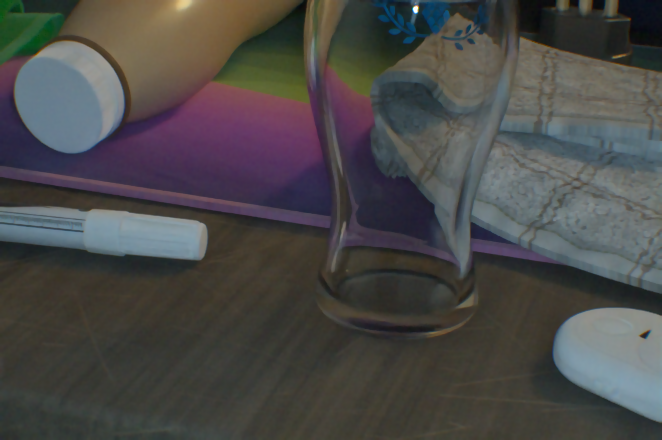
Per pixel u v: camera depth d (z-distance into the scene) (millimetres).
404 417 378
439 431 372
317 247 480
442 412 381
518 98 522
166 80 559
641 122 504
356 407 382
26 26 657
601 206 476
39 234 466
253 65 664
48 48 536
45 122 542
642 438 372
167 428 372
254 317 430
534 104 517
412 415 379
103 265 461
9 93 614
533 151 501
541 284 458
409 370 402
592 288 457
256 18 622
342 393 389
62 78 528
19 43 649
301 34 718
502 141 504
